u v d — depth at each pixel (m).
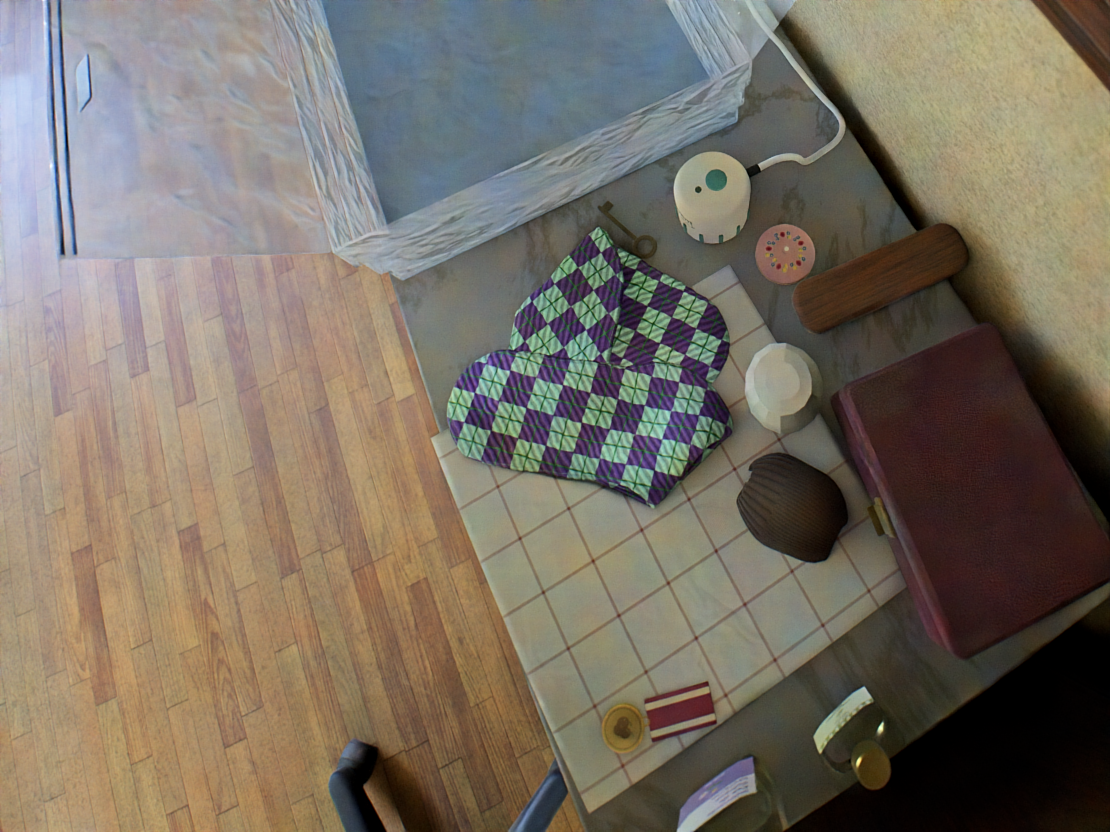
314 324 1.497
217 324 1.488
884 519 0.564
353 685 1.179
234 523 1.300
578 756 0.527
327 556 1.281
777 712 0.546
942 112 0.652
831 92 0.883
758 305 0.714
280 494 1.330
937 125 0.671
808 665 0.563
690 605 0.584
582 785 0.517
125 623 1.201
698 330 0.695
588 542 0.606
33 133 1.694
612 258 0.720
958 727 0.739
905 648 0.570
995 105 0.570
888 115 0.760
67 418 1.375
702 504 0.623
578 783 0.517
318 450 1.374
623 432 0.644
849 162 0.793
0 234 1.562
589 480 0.631
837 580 0.595
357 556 1.284
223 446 1.368
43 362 1.427
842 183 0.781
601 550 0.603
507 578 0.589
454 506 1.335
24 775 1.064
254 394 1.421
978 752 0.667
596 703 0.546
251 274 1.545
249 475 1.344
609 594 0.586
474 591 1.264
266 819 1.067
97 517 1.287
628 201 0.765
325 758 1.120
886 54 0.707
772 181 0.780
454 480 0.626
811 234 0.752
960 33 0.574
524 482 0.628
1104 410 0.599
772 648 0.569
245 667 1.181
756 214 0.761
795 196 0.772
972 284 0.739
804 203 0.769
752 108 0.824
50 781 1.064
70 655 1.166
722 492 0.629
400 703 1.169
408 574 1.273
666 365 0.673
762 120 0.817
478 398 0.657
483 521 0.611
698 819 0.447
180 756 1.103
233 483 1.335
